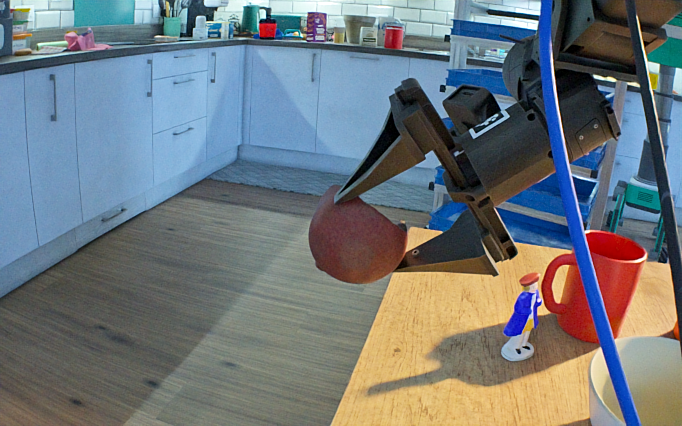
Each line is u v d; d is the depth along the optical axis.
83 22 2.614
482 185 0.343
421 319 0.519
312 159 3.700
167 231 2.510
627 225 3.085
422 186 3.538
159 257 2.229
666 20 0.250
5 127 1.584
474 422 0.370
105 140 2.209
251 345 1.678
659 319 0.522
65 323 1.633
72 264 2.058
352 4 3.830
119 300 1.841
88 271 2.021
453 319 0.522
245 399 1.411
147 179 2.608
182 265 2.181
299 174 3.607
